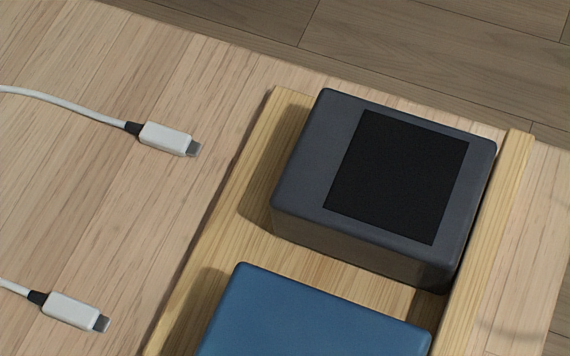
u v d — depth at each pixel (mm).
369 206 380
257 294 359
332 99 407
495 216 386
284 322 353
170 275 426
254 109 468
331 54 1570
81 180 453
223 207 429
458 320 365
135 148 461
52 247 436
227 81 477
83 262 432
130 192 449
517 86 1518
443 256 368
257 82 476
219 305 359
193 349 396
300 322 353
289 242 418
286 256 415
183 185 449
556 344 1304
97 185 452
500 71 1534
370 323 351
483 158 389
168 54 488
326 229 383
